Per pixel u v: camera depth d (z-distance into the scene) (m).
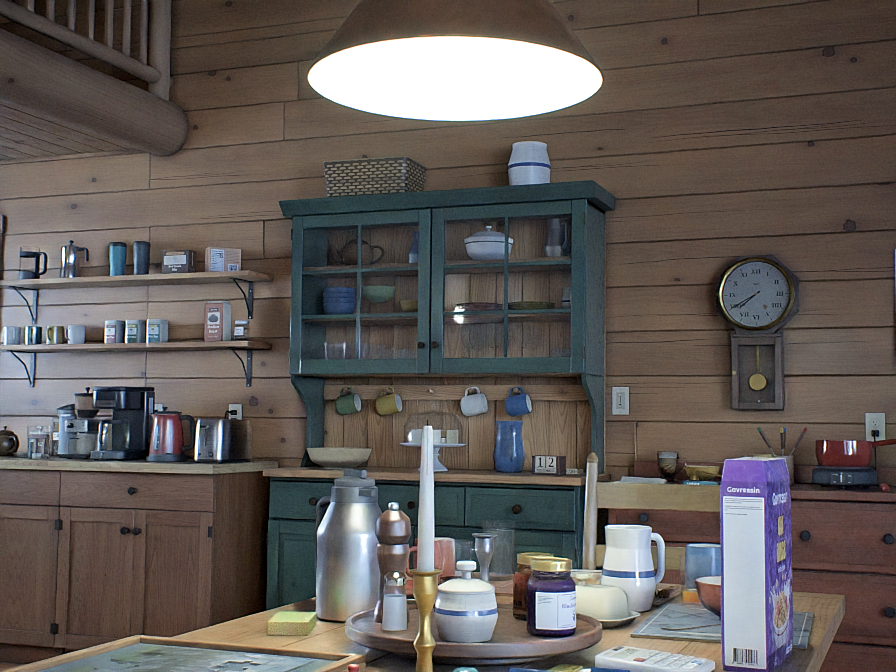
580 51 1.656
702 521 4.383
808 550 4.242
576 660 1.748
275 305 5.649
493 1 1.619
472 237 5.024
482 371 4.904
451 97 1.976
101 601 5.259
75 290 6.078
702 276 4.924
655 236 5.008
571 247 5.123
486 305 5.002
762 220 4.852
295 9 5.721
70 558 5.335
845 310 4.710
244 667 1.615
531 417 5.135
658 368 4.964
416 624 1.824
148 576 5.181
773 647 1.688
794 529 4.264
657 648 1.850
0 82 4.779
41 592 5.379
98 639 5.242
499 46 1.918
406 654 1.654
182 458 5.397
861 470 4.335
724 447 4.843
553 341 5.123
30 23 5.023
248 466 5.329
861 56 4.757
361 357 5.450
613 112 5.116
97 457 5.462
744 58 4.924
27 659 5.456
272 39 5.756
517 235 5.216
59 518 5.363
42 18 5.083
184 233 5.863
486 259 5.039
